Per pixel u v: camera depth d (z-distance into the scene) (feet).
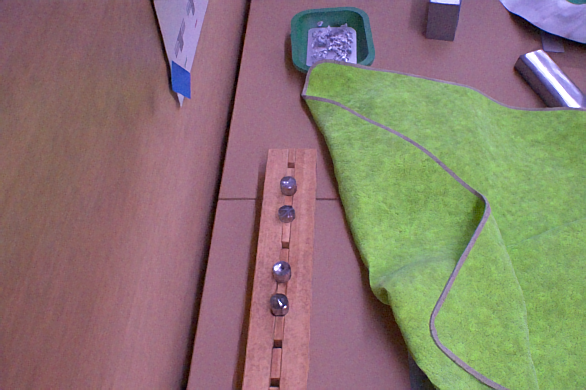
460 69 1.974
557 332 1.382
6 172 0.711
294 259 1.481
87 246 0.935
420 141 1.691
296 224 1.546
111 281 1.031
